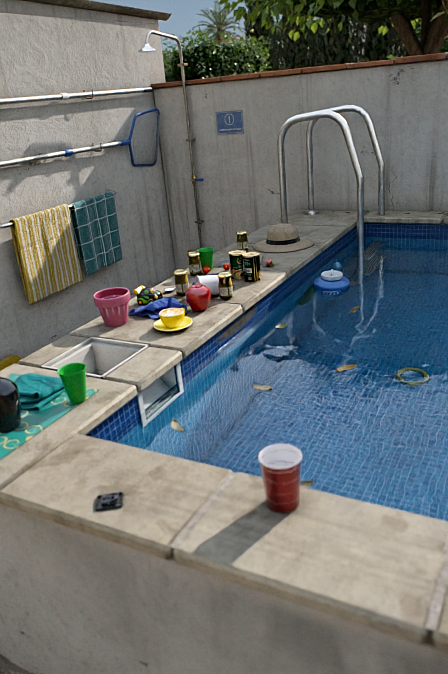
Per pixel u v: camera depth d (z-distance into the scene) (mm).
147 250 4579
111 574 1353
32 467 1501
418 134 3683
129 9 4028
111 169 4112
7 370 2069
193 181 4476
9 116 3314
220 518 1262
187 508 1301
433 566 1090
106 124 4017
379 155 3679
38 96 3422
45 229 3509
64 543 1395
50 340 3781
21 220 3346
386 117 3731
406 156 3764
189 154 4470
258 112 4097
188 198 4618
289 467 1206
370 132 3651
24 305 3560
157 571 1268
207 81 4163
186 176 4554
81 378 1759
